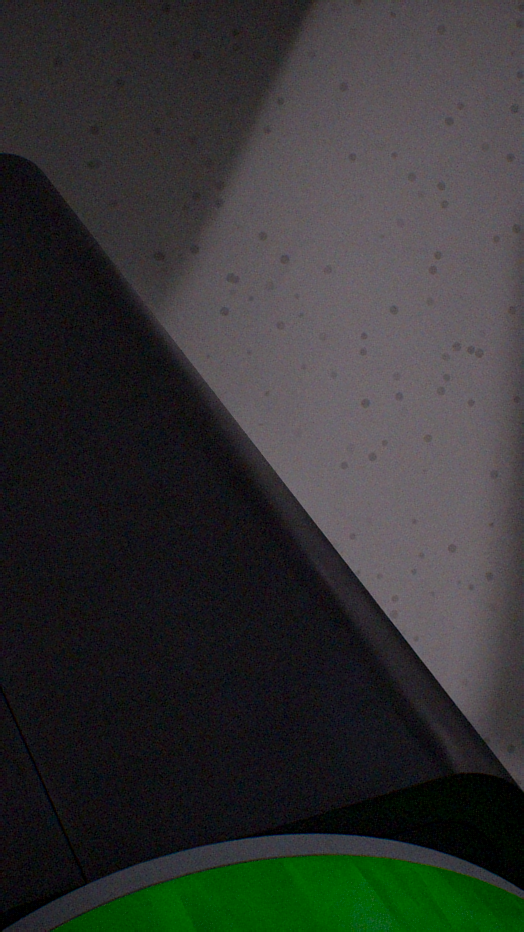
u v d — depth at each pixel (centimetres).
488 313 35.9
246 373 35.1
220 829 9.9
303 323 35.2
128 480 12.8
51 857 9.9
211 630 11.3
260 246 35.0
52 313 15.0
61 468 13.1
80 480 12.9
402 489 35.8
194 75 34.6
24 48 34.0
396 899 9.5
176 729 10.6
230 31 34.7
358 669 10.8
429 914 9.4
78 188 34.3
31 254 16.0
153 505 12.5
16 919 9.6
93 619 11.6
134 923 9.3
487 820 10.1
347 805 9.9
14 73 34.0
